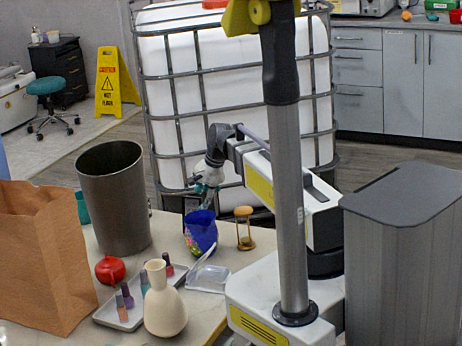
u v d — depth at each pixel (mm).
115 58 5452
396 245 1012
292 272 1129
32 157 4914
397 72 4138
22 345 1550
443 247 1067
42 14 6147
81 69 6024
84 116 5716
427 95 4105
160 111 3182
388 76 4179
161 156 3247
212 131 1757
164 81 3106
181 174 3316
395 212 1033
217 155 1782
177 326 1504
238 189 3406
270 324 1186
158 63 3072
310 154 3399
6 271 1548
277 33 946
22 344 1554
